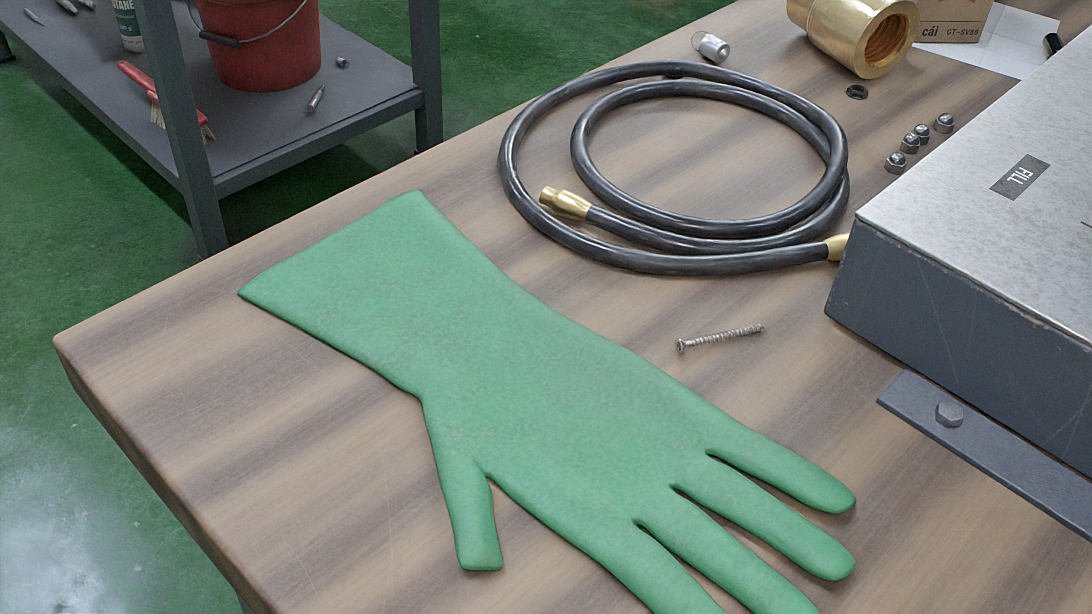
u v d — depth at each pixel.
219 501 0.382
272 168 1.732
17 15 2.081
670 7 2.626
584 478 0.392
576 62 2.374
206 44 2.010
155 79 1.488
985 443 0.417
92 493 1.382
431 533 0.376
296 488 0.388
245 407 0.418
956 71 0.674
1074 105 0.510
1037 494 0.397
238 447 0.402
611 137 0.588
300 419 0.415
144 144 1.730
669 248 0.503
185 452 0.399
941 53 0.692
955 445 0.415
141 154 1.753
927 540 0.383
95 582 1.277
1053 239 0.420
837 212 0.527
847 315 0.461
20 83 2.203
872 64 0.650
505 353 0.443
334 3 2.557
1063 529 0.389
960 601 0.363
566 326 0.453
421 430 0.414
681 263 0.488
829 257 0.502
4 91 2.175
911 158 0.588
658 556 0.359
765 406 0.433
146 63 1.944
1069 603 0.363
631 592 0.361
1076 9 0.765
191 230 1.832
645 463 0.400
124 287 1.707
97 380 0.426
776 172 0.569
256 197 1.916
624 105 0.617
